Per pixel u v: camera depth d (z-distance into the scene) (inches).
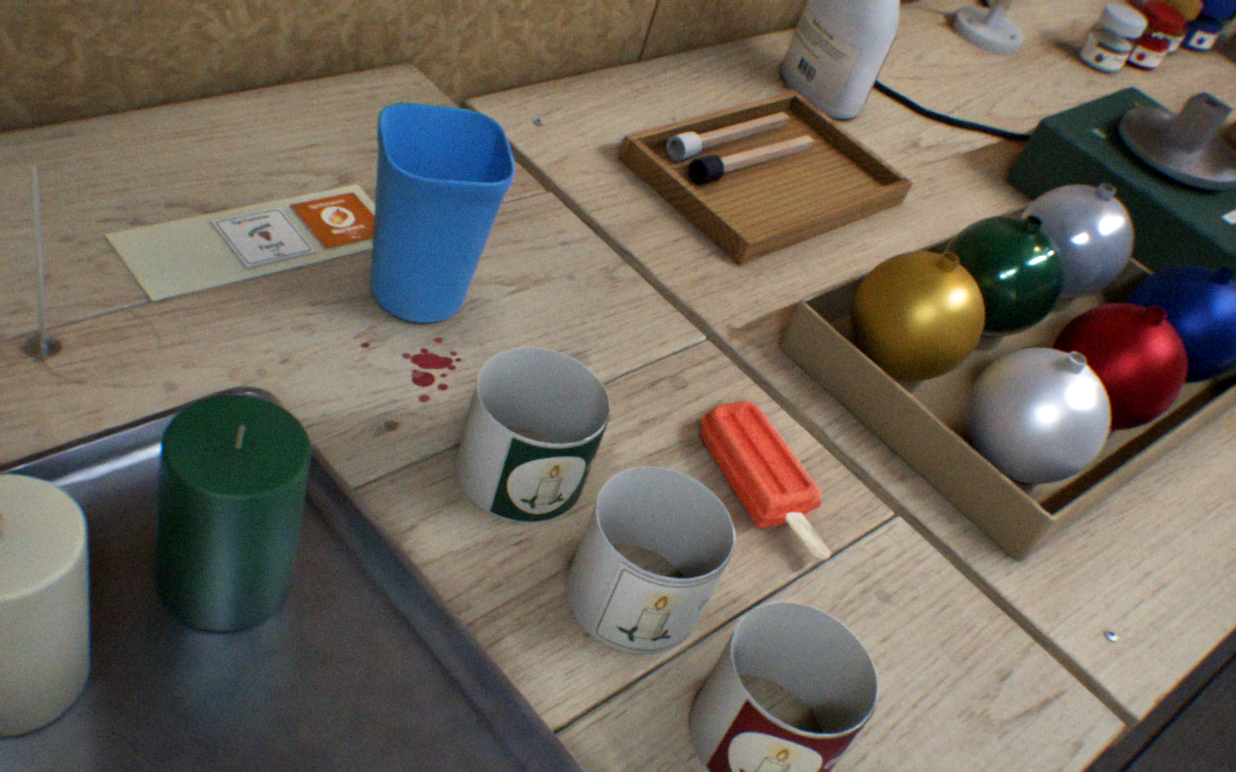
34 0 25.78
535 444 21.94
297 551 21.41
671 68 40.47
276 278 26.23
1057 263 32.15
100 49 27.45
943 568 25.59
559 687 21.11
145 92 28.91
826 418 30.38
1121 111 41.38
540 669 21.26
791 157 38.06
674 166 35.93
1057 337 31.86
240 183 28.08
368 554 21.67
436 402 24.98
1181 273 33.19
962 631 24.52
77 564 16.54
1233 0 52.64
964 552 28.41
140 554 20.56
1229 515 31.97
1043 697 23.90
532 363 23.87
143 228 26.14
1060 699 23.98
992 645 24.48
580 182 34.58
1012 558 28.70
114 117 28.48
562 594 22.49
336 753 19.05
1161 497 31.74
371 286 26.43
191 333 24.49
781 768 19.83
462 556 22.48
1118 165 38.58
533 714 19.69
